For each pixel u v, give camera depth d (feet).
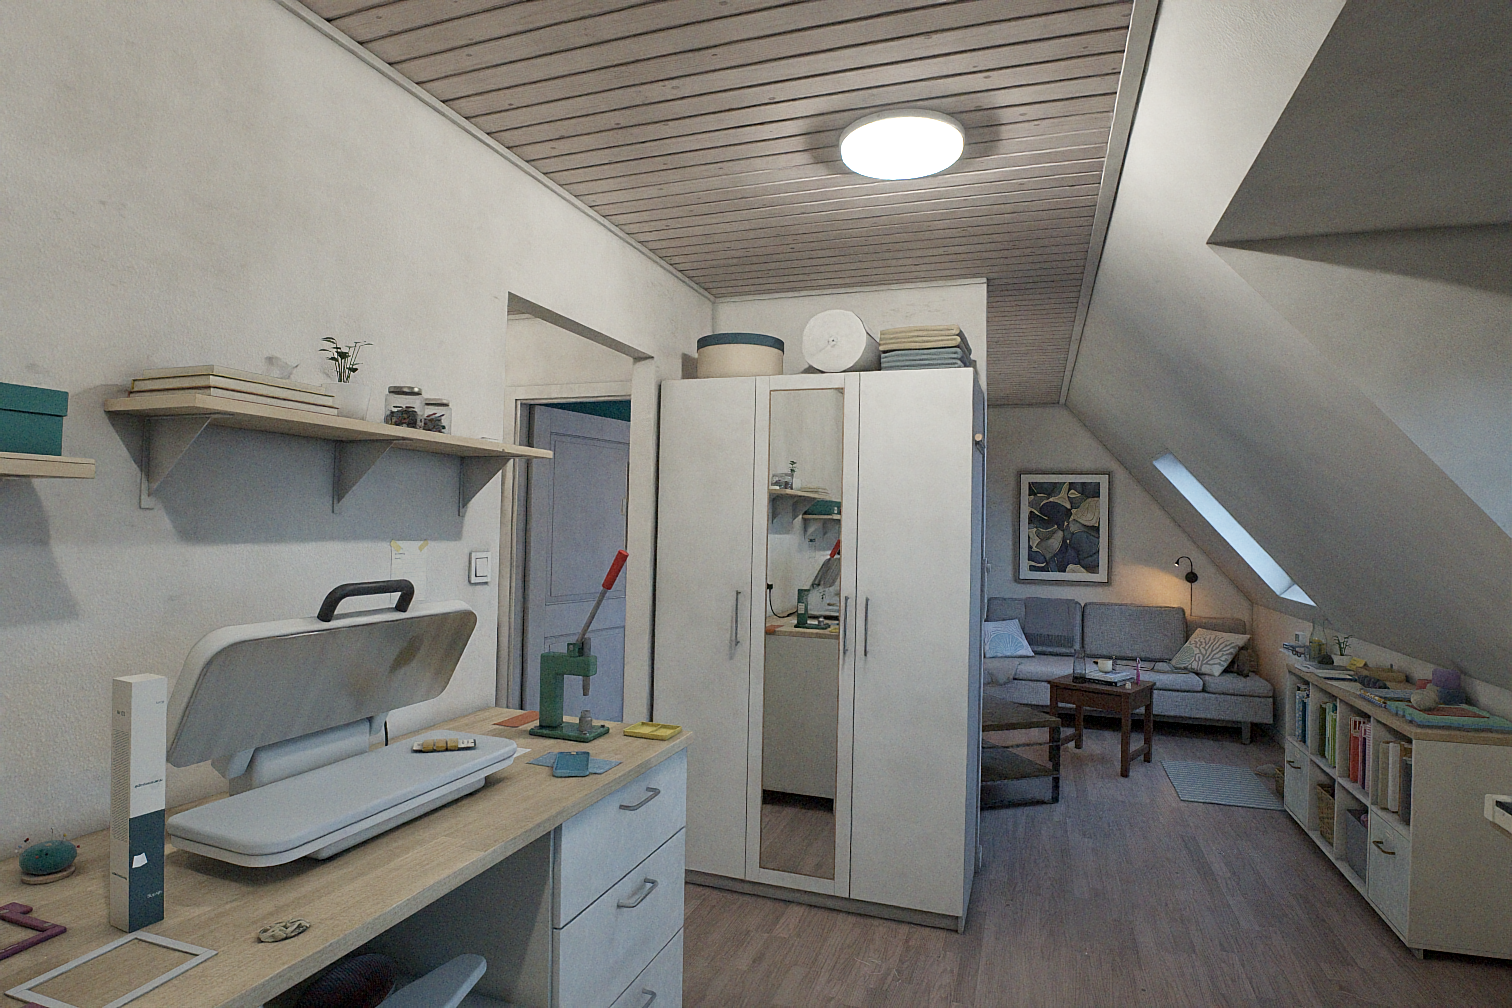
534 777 5.464
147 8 4.421
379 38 5.791
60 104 4.021
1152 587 21.194
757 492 10.187
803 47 5.820
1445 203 6.148
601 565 15.505
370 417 6.098
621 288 9.799
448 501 6.939
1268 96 4.925
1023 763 14.278
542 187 8.193
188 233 4.712
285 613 5.400
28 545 3.940
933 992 8.018
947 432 9.420
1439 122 4.929
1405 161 5.487
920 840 9.356
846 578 9.762
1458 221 6.488
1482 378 6.521
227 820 3.859
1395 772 9.402
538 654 14.092
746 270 11.121
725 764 10.213
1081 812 13.299
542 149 7.547
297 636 4.177
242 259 5.056
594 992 5.341
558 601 14.550
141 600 4.485
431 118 6.651
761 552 10.141
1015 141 7.166
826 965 8.508
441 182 6.786
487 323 7.404
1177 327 9.666
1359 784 10.358
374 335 6.122
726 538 10.315
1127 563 21.425
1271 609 18.674
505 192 7.619
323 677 4.515
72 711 4.135
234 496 5.036
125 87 4.330
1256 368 8.502
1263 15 4.411
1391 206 6.265
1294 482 10.271
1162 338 10.485
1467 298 6.574
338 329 5.796
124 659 4.394
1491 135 5.045
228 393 4.229
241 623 5.087
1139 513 21.367
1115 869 11.027
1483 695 9.565
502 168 7.568
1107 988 8.088
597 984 5.379
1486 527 6.660
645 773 6.043
